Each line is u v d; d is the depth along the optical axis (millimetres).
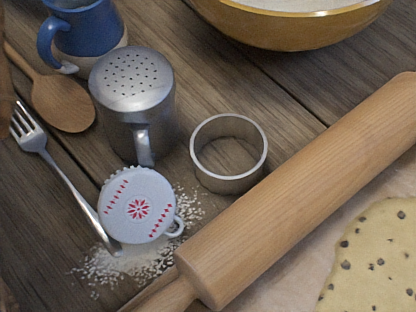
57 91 587
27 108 586
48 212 524
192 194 531
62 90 587
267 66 610
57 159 553
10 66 614
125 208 476
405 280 456
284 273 468
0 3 213
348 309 445
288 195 443
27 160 553
